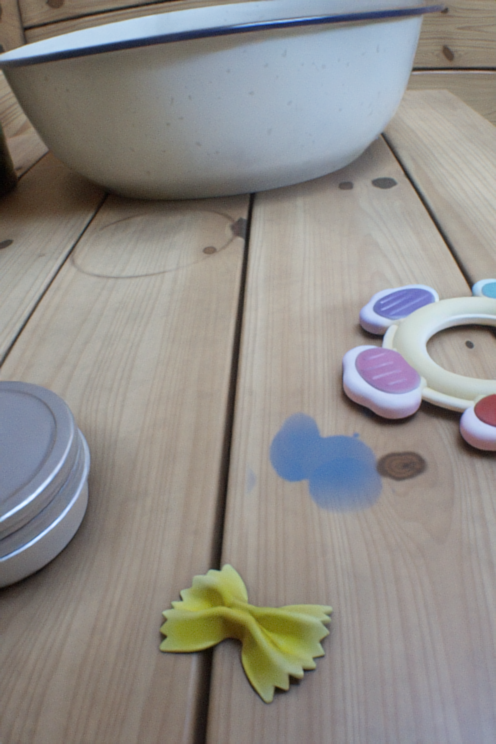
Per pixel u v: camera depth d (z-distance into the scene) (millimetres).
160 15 533
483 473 176
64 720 127
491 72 741
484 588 145
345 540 164
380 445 192
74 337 268
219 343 250
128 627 148
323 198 369
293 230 334
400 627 140
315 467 187
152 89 313
